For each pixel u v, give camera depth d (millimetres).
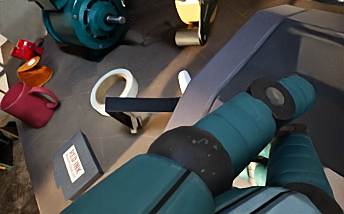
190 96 151
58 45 710
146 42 507
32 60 565
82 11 430
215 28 444
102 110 399
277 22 154
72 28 436
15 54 652
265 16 161
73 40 484
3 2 677
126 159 351
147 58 472
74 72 563
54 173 371
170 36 485
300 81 62
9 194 1671
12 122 2080
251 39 153
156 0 609
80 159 364
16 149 1973
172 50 455
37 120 469
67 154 382
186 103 152
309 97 60
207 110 142
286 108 51
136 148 355
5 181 1781
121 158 355
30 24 764
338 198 88
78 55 606
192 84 152
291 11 170
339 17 159
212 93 141
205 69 154
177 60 432
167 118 365
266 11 166
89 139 407
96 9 440
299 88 59
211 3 424
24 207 1531
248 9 440
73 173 353
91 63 552
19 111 431
